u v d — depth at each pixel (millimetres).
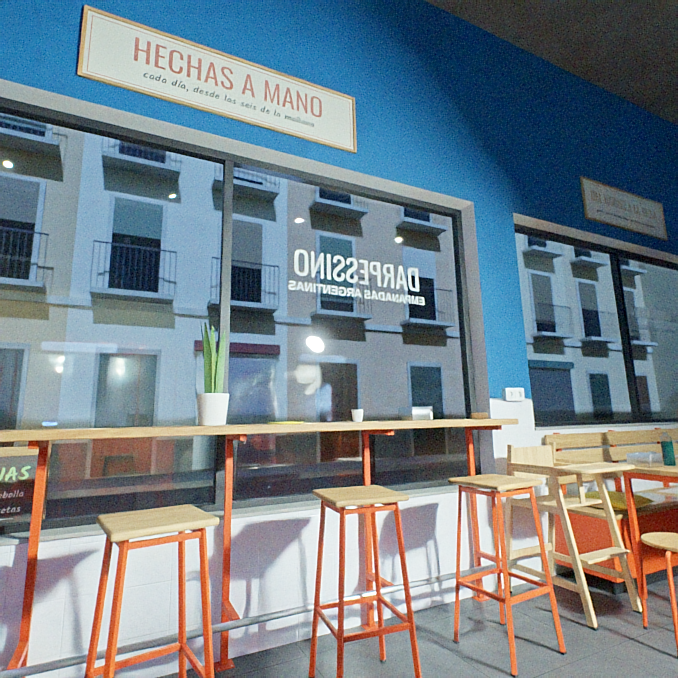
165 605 1906
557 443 3081
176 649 1549
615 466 2451
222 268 2415
